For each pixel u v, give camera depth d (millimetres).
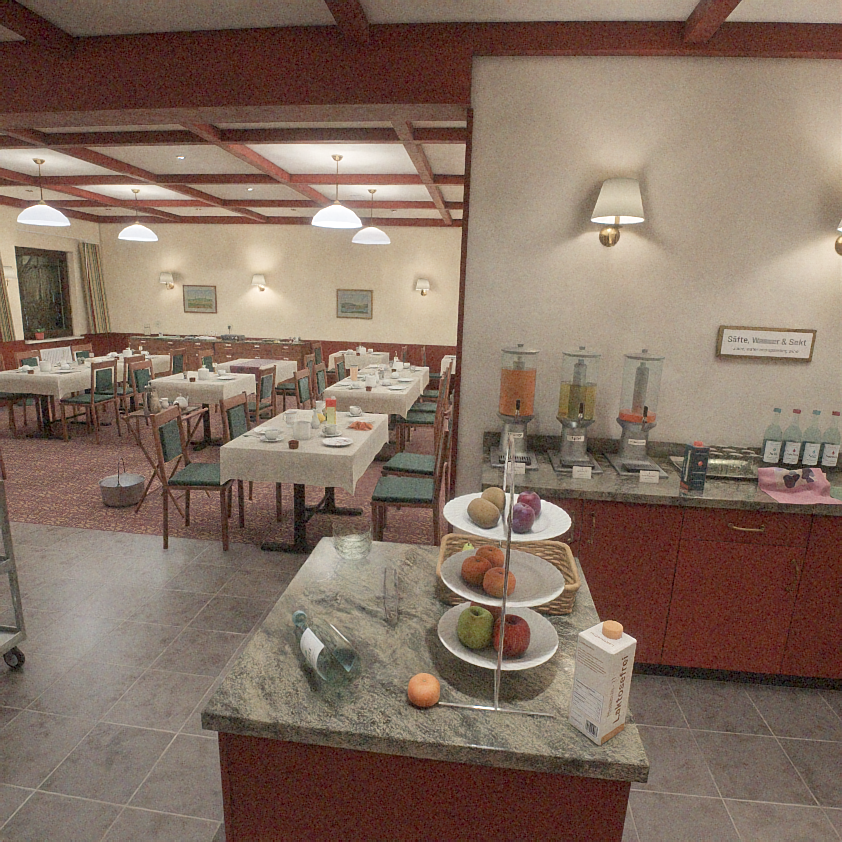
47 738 2051
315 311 9408
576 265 2741
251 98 2684
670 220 2645
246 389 6153
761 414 2784
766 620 2361
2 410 7549
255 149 4883
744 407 2787
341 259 9170
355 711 1031
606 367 2829
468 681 1125
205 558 3539
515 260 2771
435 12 2429
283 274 9339
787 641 2370
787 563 2298
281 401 8834
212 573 3353
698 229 2638
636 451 2659
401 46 2555
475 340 2879
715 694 2423
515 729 999
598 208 2496
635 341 2784
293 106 2687
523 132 2641
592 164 2634
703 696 2409
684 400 2816
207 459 5643
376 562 1623
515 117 2631
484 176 2705
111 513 4191
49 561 3411
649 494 2288
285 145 4729
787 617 2347
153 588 3154
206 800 1830
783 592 2326
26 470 5098
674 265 2686
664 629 2426
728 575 2339
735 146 2542
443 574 1123
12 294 7842
